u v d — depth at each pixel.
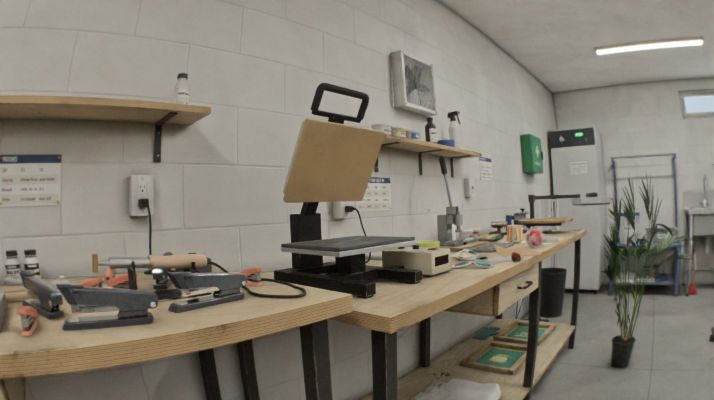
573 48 2.898
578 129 3.668
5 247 0.691
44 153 0.789
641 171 3.604
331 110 1.590
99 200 0.921
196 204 1.156
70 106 0.737
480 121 2.630
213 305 0.634
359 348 1.667
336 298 0.693
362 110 1.141
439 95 2.228
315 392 0.702
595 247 3.569
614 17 2.157
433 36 2.231
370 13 1.799
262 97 1.344
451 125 2.151
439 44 2.277
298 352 1.422
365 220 1.719
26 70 0.720
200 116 1.036
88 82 0.880
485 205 2.622
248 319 0.559
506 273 1.148
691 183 3.116
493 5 2.321
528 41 2.886
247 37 1.291
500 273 1.111
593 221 3.587
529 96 3.595
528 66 3.506
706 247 2.759
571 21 2.383
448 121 2.287
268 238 1.352
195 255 0.744
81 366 0.363
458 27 2.504
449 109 2.306
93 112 0.826
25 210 0.745
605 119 3.899
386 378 0.773
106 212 0.936
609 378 1.715
